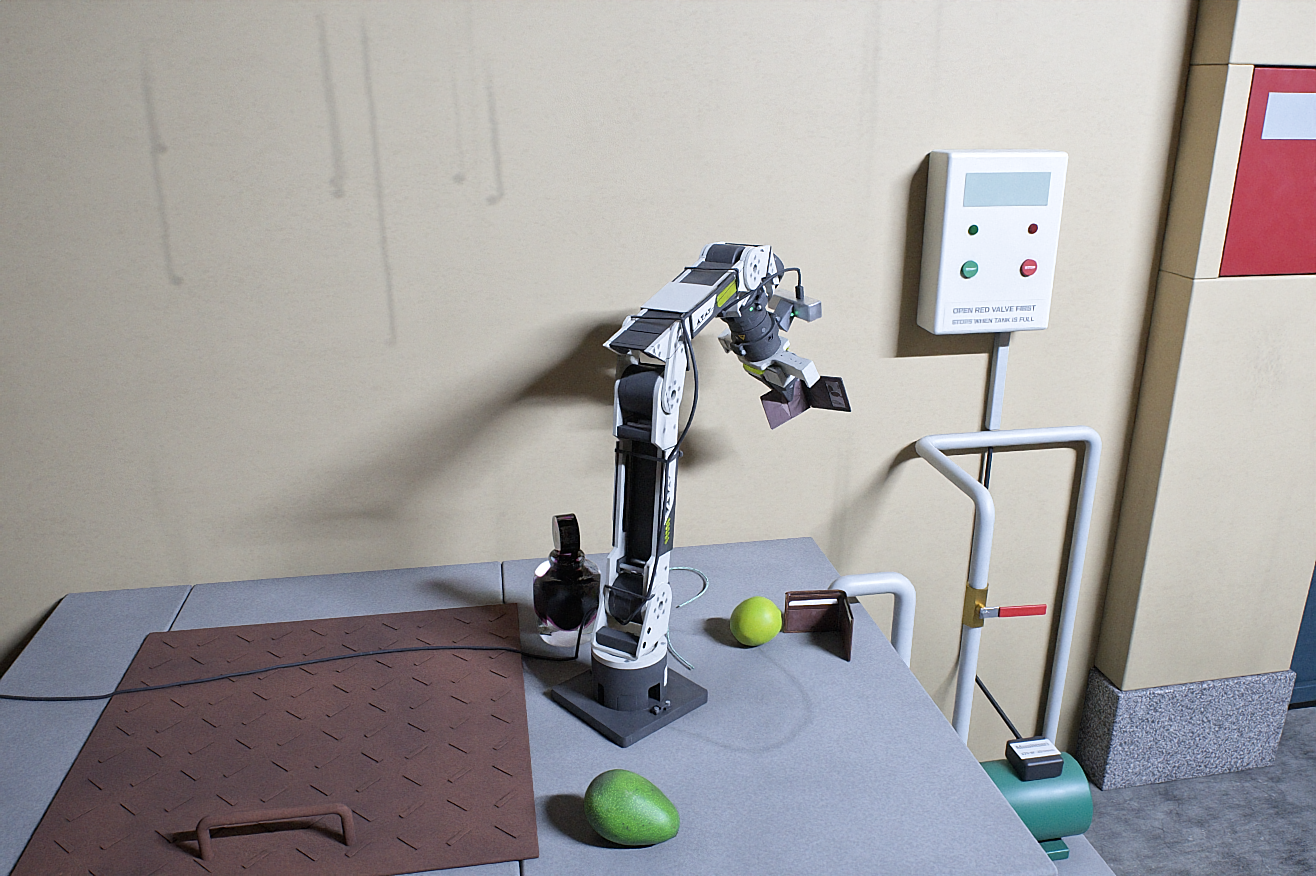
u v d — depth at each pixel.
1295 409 1.727
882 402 1.681
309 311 1.469
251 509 1.551
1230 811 1.871
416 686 1.285
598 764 1.147
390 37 1.368
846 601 1.387
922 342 1.658
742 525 1.711
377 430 1.545
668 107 1.463
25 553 1.511
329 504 1.571
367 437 1.546
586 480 1.634
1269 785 1.939
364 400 1.527
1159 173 1.633
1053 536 1.832
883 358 1.655
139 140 1.354
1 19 1.277
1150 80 1.578
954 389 1.697
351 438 1.542
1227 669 1.897
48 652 1.367
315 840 1.020
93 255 1.391
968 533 1.797
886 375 1.666
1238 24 1.480
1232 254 1.607
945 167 1.498
